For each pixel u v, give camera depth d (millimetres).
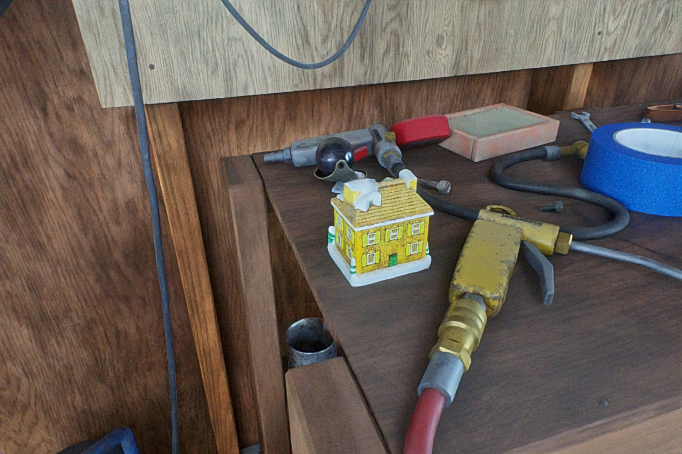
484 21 633
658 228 417
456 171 527
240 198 509
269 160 540
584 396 263
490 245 351
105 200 687
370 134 542
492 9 628
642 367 281
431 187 483
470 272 323
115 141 654
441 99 782
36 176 644
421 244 357
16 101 597
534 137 580
